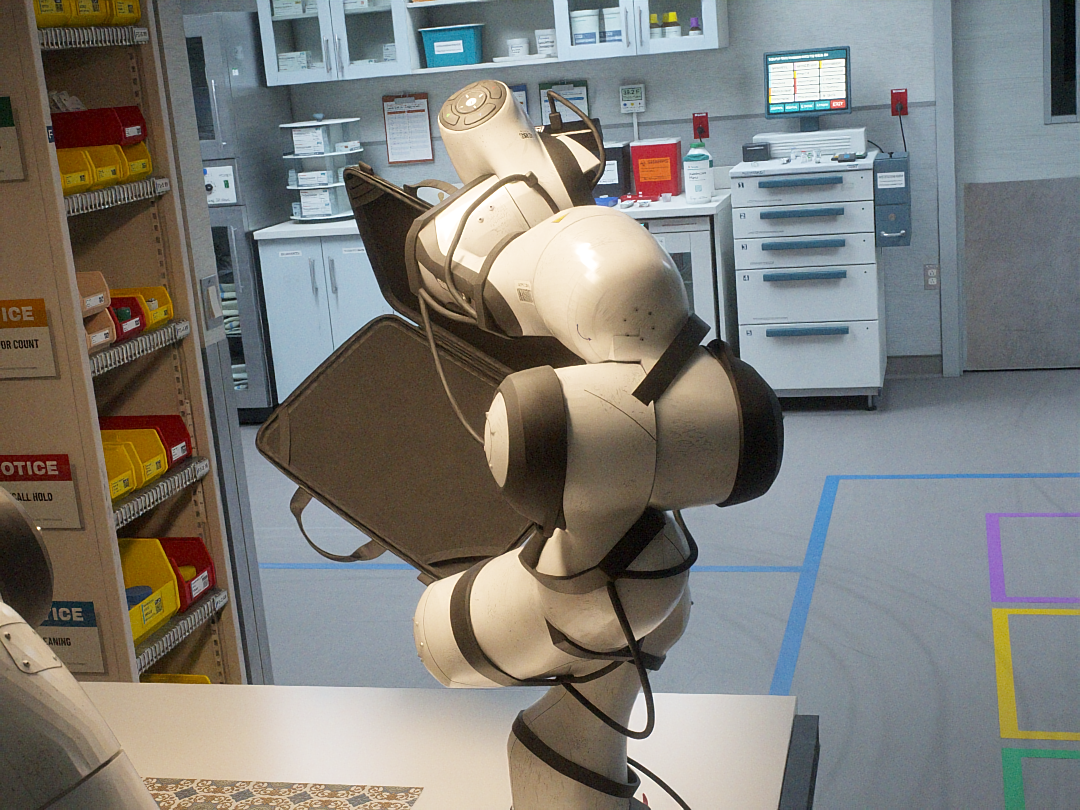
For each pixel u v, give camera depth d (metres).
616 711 1.370
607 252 1.115
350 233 6.773
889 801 3.251
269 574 5.052
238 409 7.196
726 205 6.627
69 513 2.939
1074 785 3.250
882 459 5.739
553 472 1.053
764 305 6.408
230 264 7.246
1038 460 5.556
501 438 1.066
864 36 6.670
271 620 4.632
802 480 5.566
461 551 1.821
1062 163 6.653
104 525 2.928
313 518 5.629
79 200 2.872
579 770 1.366
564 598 1.144
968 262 6.853
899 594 4.398
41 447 2.923
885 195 6.180
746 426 1.080
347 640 4.419
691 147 6.636
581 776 1.368
